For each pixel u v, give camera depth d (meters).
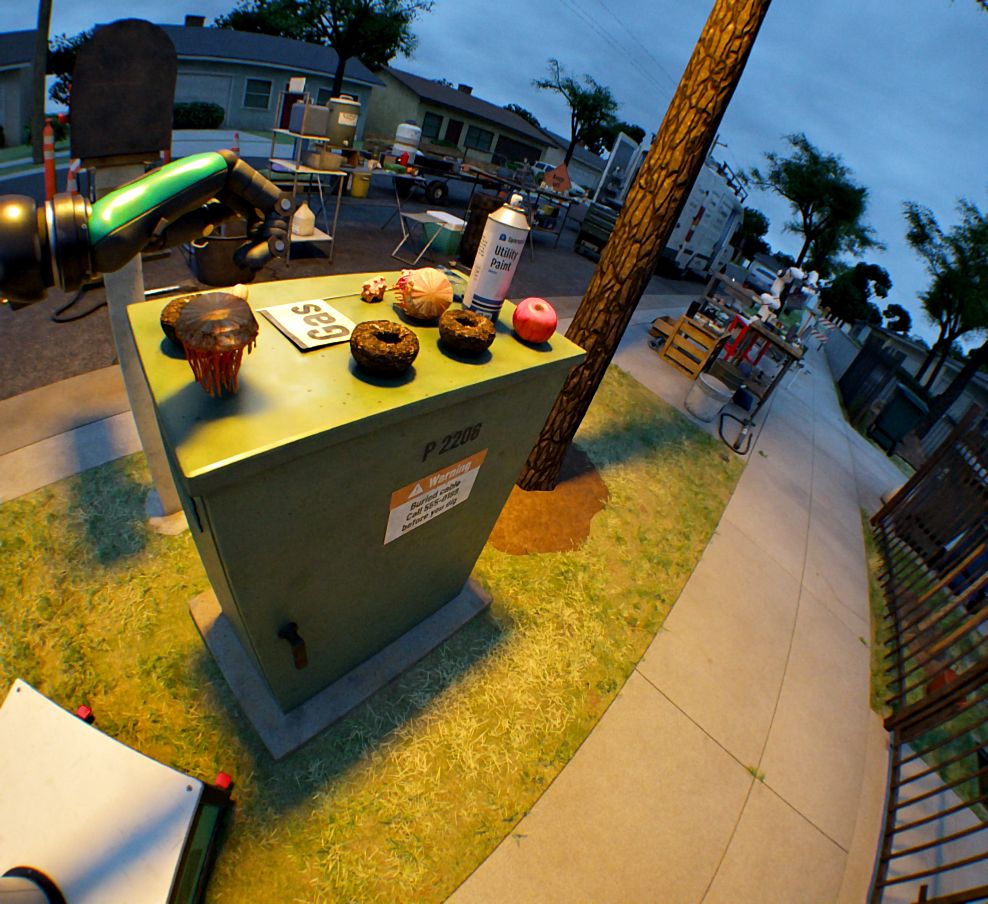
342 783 0.791
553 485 1.795
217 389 0.366
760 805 0.943
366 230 4.089
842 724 1.235
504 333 0.662
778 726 1.187
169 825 0.424
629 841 0.826
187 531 1.131
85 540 0.949
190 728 0.753
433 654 1.129
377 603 0.787
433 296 0.576
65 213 0.148
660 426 2.651
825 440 3.901
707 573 1.707
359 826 0.733
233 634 0.928
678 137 0.939
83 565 0.902
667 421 2.746
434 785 0.858
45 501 0.962
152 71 0.364
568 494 1.825
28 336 1.425
